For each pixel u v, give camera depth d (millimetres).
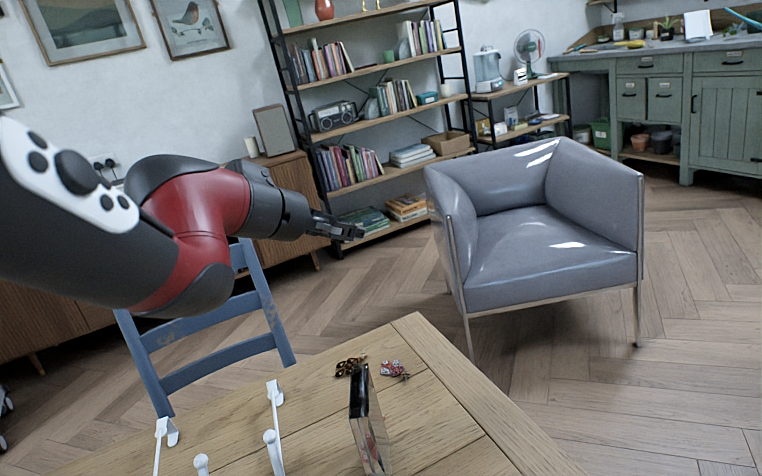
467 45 3457
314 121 2975
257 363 2227
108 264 320
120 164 2781
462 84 3530
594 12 3824
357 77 3199
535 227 1826
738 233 2379
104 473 764
